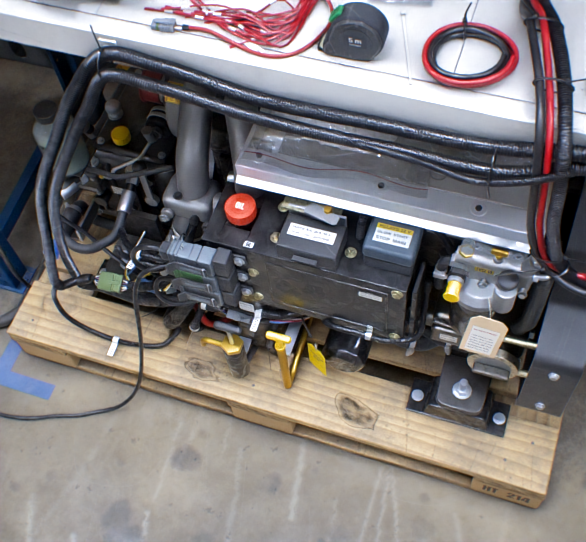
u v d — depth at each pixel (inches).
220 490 74.86
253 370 73.95
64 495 75.71
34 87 99.55
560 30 42.72
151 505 74.68
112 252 76.58
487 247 54.50
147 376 74.95
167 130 70.88
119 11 47.95
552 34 42.77
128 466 76.55
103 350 75.99
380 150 44.78
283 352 66.31
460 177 44.60
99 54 47.17
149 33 46.94
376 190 54.70
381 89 43.81
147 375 74.72
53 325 77.60
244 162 56.67
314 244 55.91
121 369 75.72
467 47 44.69
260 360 74.35
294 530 72.70
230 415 77.84
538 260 48.96
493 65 43.97
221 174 68.50
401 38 45.35
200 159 60.12
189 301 66.58
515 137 43.41
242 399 72.73
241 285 62.46
